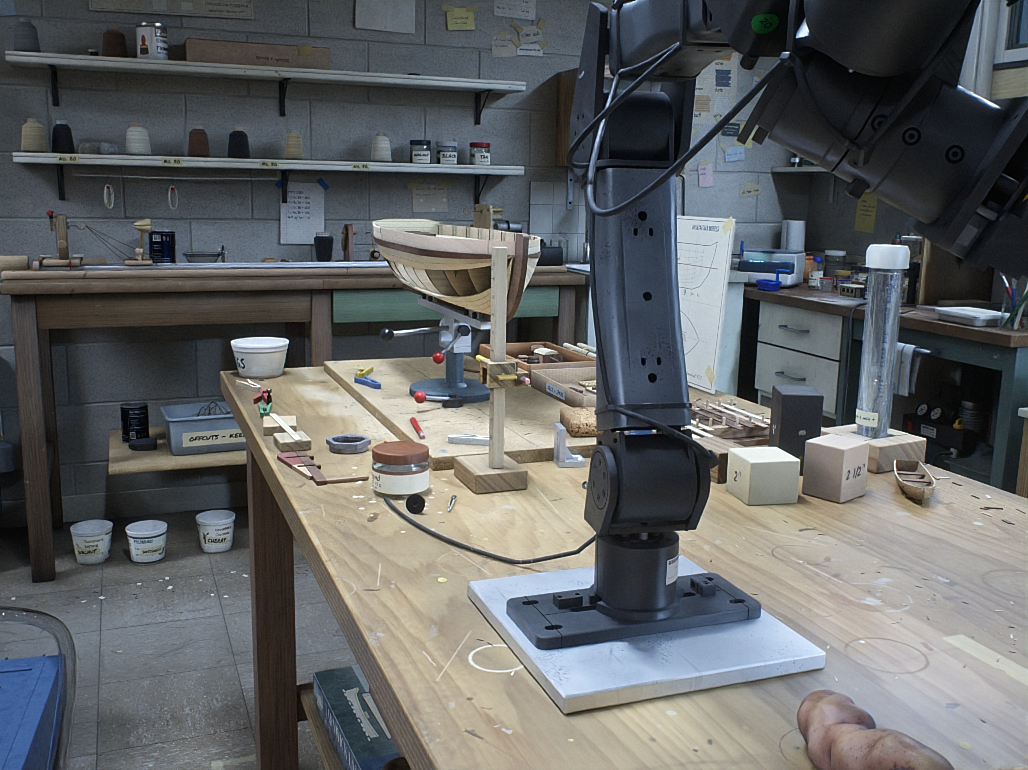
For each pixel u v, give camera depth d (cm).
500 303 111.8
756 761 61.5
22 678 197.6
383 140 345.3
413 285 158.6
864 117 46.6
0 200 316.7
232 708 222.7
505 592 82.8
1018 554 98.0
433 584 87.8
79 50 317.0
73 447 338.1
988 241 44.0
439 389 155.5
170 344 343.3
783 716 66.8
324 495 112.1
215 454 309.5
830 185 411.3
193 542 324.4
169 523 341.8
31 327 276.5
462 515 106.3
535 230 382.8
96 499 342.7
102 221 328.5
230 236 343.8
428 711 66.6
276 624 183.2
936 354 281.9
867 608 84.5
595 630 73.8
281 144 344.3
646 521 74.2
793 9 45.4
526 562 91.5
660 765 60.9
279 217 348.5
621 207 55.9
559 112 375.1
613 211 56.8
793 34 45.7
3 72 310.6
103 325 283.6
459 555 94.7
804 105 47.2
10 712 184.9
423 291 154.7
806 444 114.9
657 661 71.2
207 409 316.6
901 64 43.9
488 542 98.4
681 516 74.1
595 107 73.6
